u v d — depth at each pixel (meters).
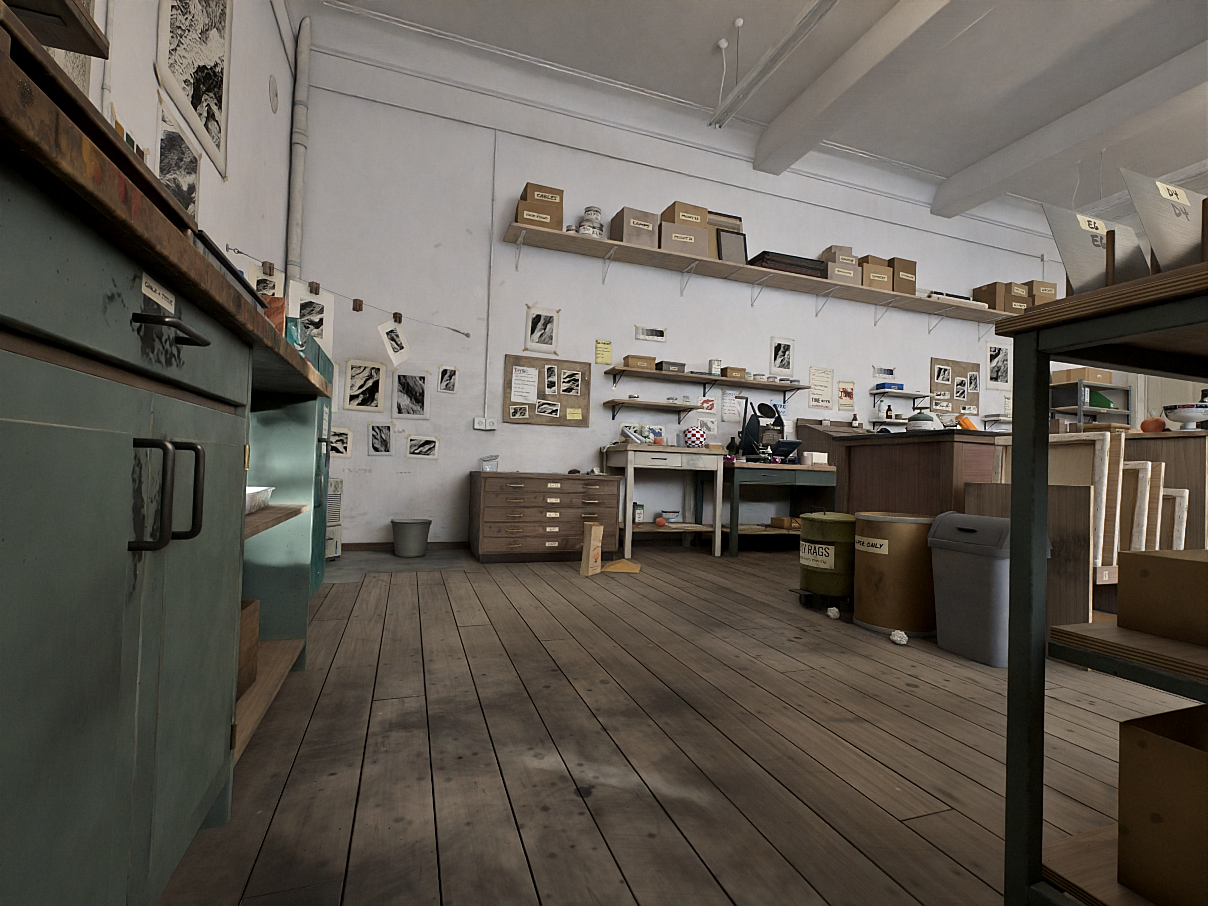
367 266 4.103
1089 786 1.192
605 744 1.304
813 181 5.471
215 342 0.812
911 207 5.897
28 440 0.416
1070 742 1.395
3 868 0.408
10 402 0.402
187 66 2.159
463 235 4.338
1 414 0.393
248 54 2.911
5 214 0.389
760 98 4.681
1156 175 5.628
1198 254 0.653
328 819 0.998
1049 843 0.753
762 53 4.182
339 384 4.033
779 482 4.615
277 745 1.248
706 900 0.837
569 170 4.632
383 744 1.269
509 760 1.218
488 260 4.401
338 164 4.045
